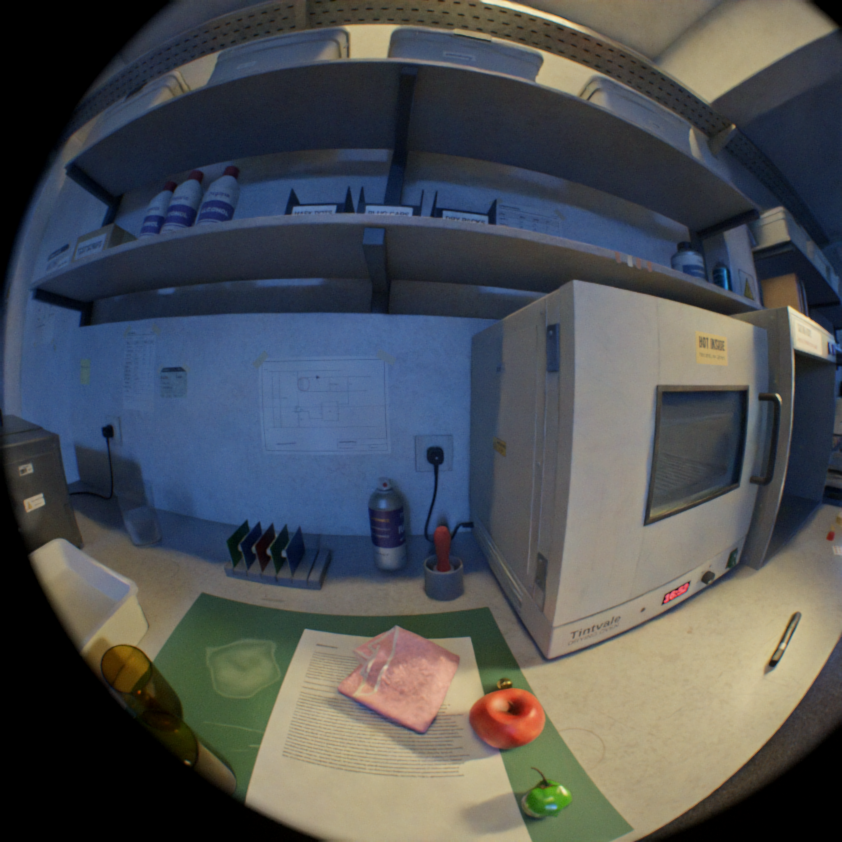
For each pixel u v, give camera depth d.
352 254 0.493
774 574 0.327
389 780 0.085
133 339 0.423
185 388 0.486
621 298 0.288
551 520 0.301
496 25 0.548
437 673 0.233
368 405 0.622
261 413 0.550
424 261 0.550
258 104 0.357
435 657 0.258
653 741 0.116
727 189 0.647
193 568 0.308
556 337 0.302
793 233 0.864
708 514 0.340
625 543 0.293
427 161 0.731
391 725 0.160
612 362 0.284
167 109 0.212
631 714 0.165
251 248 0.400
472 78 0.419
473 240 0.461
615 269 0.554
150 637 0.111
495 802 0.070
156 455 0.447
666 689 0.188
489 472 0.514
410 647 0.267
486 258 0.538
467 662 0.277
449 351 0.674
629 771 0.086
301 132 0.500
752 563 0.376
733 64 0.525
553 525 0.294
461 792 0.082
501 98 0.479
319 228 0.380
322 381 0.594
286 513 0.561
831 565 0.257
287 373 0.571
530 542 0.345
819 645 0.119
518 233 0.451
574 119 0.527
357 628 0.315
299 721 0.127
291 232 0.376
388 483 0.510
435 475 0.624
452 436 0.664
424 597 0.418
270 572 0.369
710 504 0.340
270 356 0.559
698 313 0.326
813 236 1.324
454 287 0.755
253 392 0.547
